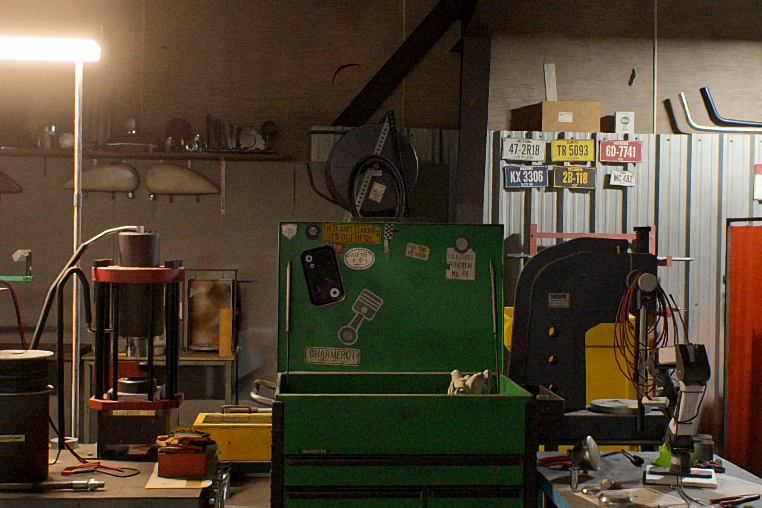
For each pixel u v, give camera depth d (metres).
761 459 6.677
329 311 4.170
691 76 7.893
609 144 7.678
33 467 3.370
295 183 7.489
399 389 4.139
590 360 5.218
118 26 7.585
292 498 3.538
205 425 4.212
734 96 7.917
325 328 4.165
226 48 7.637
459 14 7.687
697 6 7.898
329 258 4.171
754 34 7.923
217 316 7.439
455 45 7.429
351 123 7.639
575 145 7.659
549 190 7.684
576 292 4.270
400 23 7.737
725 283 7.231
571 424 4.198
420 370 4.183
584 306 4.273
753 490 3.477
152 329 3.768
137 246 3.812
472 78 7.103
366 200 6.526
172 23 7.611
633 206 7.730
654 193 7.740
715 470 3.720
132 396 3.805
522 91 7.799
